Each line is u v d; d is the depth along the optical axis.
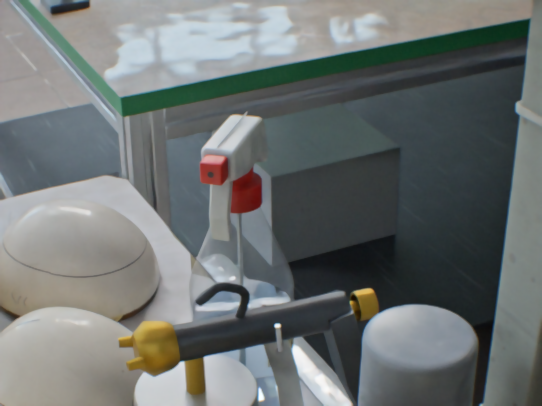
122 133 1.261
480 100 2.458
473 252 1.885
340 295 0.652
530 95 0.514
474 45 1.348
